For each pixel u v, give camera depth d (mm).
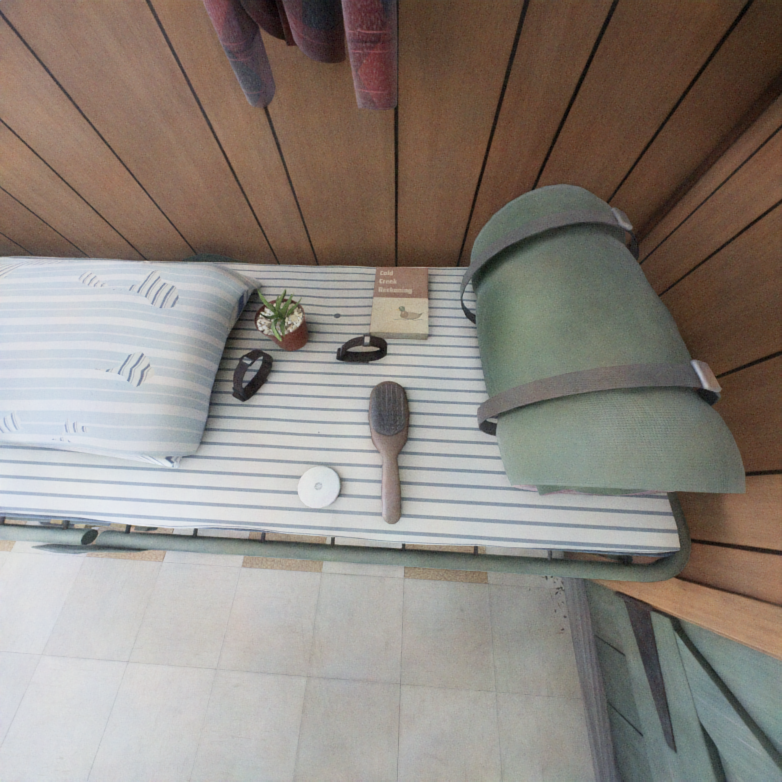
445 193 518
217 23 261
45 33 359
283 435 440
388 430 415
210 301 449
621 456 221
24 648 692
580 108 399
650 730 499
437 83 383
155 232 631
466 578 737
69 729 630
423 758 602
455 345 501
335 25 276
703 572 426
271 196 541
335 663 670
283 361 493
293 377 480
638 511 383
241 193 538
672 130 416
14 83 406
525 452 270
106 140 467
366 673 661
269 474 413
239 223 599
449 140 442
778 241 358
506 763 597
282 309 454
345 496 398
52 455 431
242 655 679
